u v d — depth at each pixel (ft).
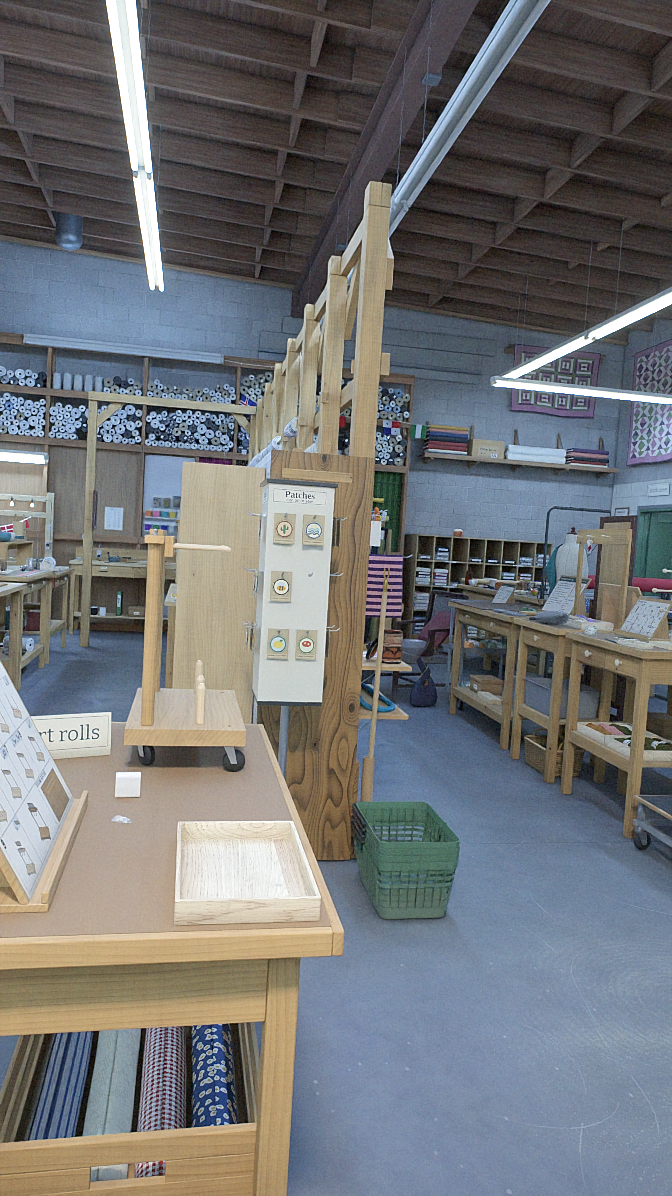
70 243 30.027
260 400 26.166
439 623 22.414
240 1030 5.568
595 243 29.105
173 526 33.626
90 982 3.525
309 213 27.339
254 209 28.807
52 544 32.708
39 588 22.526
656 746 12.710
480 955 8.397
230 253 32.623
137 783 5.110
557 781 15.071
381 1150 5.604
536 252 28.713
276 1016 3.674
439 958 8.284
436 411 37.040
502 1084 6.379
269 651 8.967
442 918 9.186
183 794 5.247
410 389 35.137
